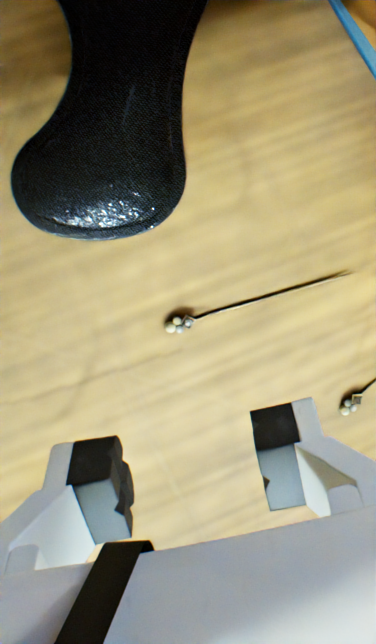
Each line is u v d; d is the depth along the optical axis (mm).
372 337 237
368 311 235
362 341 236
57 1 191
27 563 111
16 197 191
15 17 187
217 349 218
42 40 191
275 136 218
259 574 100
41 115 193
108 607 90
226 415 221
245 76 213
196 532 220
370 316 236
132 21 194
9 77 188
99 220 197
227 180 214
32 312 196
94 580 97
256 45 214
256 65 214
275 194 220
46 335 198
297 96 220
